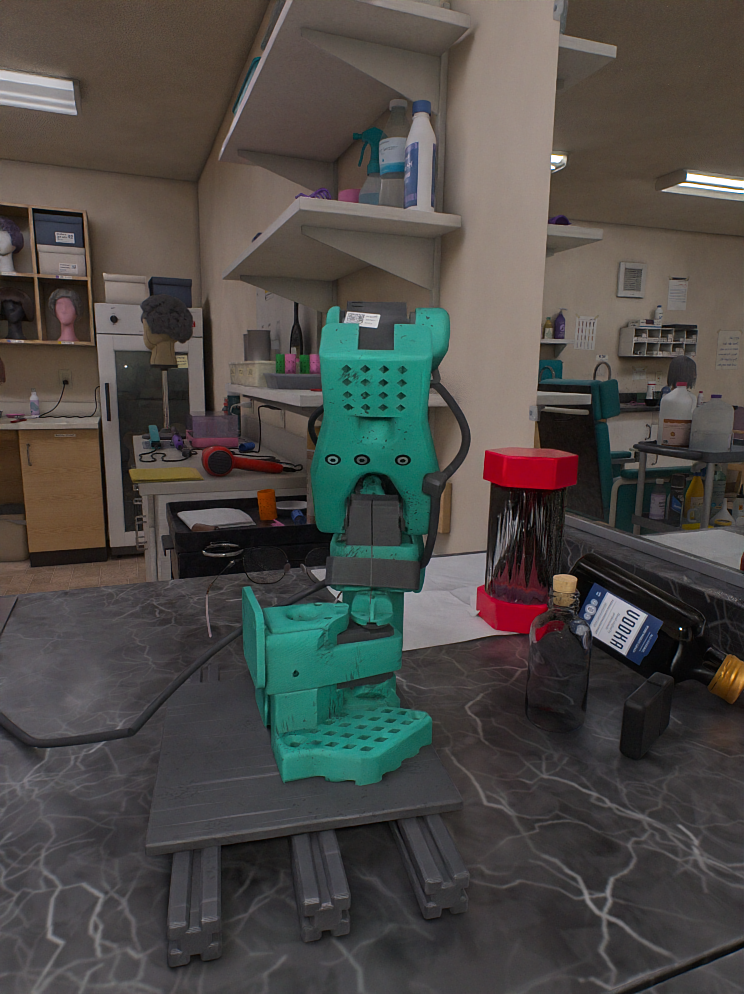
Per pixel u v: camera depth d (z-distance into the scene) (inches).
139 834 12.48
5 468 160.27
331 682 13.33
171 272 166.72
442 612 24.14
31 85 104.69
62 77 106.37
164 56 98.68
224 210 127.07
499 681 19.00
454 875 10.60
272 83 44.81
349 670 13.48
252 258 51.47
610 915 10.81
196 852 11.16
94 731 15.99
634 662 18.87
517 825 12.93
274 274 59.75
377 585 14.34
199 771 12.81
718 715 17.30
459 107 39.72
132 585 26.82
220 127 126.35
